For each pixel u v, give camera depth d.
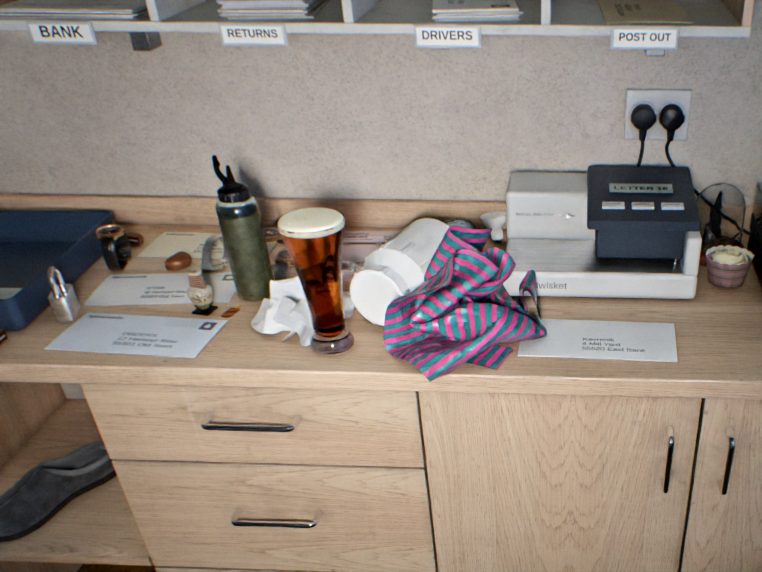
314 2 1.117
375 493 1.267
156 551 1.365
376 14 1.100
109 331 1.194
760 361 1.133
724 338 1.184
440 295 1.124
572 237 1.352
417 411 1.170
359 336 1.188
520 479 1.238
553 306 1.263
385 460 1.227
